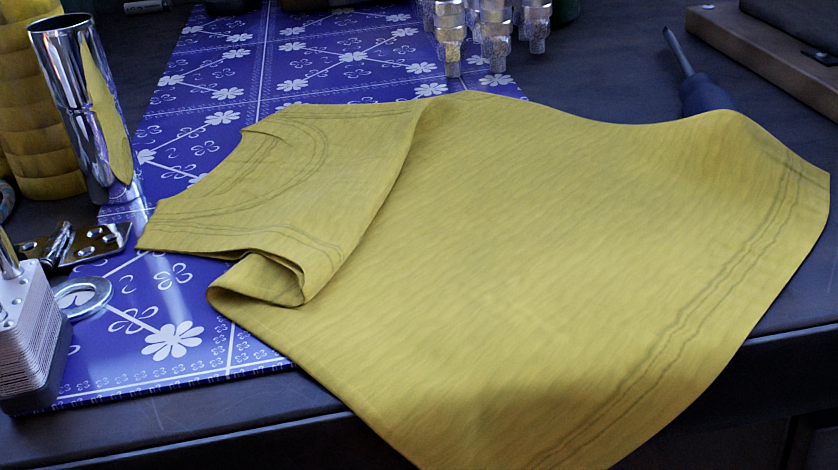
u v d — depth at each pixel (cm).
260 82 59.2
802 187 37.2
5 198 44.2
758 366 30.0
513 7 65.1
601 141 44.9
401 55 62.1
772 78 50.4
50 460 27.1
